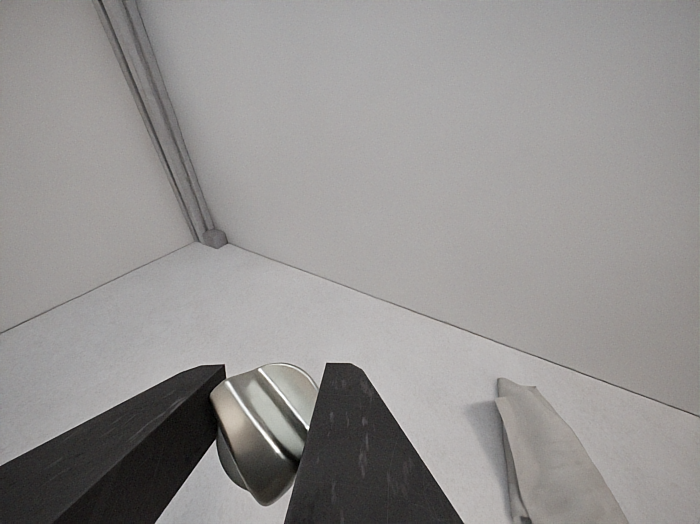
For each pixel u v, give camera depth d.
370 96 0.280
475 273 0.350
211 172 0.472
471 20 0.213
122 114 0.390
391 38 0.243
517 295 0.341
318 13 0.257
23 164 0.316
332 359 0.352
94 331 0.357
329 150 0.340
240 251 0.563
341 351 0.364
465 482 0.248
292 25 0.274
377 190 0.343
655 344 0.299
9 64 0.284
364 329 0.402
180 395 0.073
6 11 0.272
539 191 0.262
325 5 0.251
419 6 0.222
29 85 0.301
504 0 0.199
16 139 0.305
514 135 0.245
